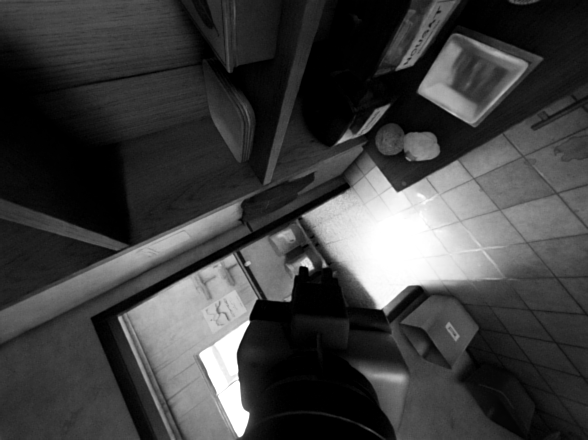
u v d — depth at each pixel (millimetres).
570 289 952
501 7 284
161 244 1044
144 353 2527
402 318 1610
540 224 935
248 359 111
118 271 1058
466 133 379
